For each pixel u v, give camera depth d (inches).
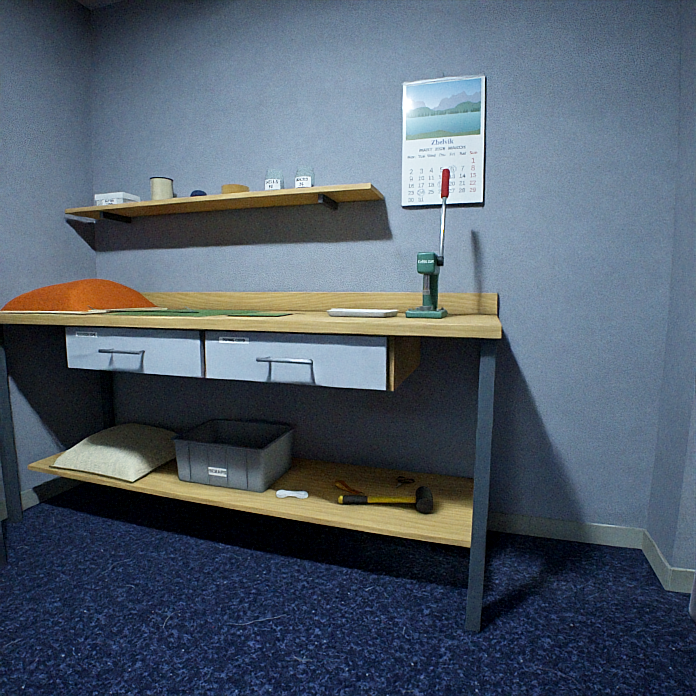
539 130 60.61
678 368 54.64
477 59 61.83
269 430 72.40
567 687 39.61
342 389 73.68
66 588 53.11
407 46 64.41
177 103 76.76
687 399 51.68
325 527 69.67
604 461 63.00
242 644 45.30
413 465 71.57
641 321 59.60
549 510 66.06
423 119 64.32
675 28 54.16
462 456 69.06
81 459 68.61
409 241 67.71
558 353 63.27
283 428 71.67
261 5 70.22
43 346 75.93
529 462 66.17
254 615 49.72
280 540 65.74
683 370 53.16
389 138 66.79
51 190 75.76
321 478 67.46
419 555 62.02
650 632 46.07
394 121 66.28
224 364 52.22
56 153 76.15
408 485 65.06
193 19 74.06
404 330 44.68
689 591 52.13
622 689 39.03
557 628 47.37
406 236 67.76
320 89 69.01
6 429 66.56
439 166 64.41
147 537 65.68
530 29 59.32
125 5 77.76
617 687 39.29
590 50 57.48
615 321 60.58
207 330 53.30
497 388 66.35
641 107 56.55
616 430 62.08
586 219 60.20
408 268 68.23
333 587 54.96
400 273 68.68
